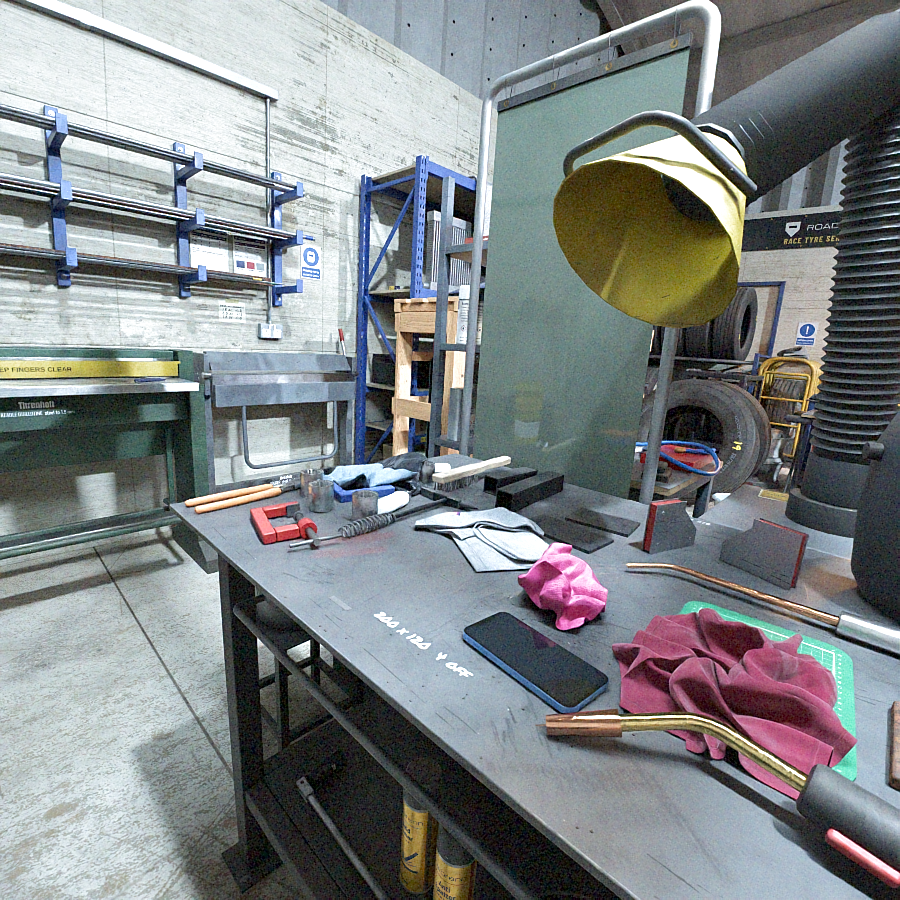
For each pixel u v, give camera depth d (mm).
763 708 404
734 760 371
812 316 5987
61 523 2385
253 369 2665
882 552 593
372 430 3620
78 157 2146
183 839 1075
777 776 321
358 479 1007
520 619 559
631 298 807
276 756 1052
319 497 855
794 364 6189
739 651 484
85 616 1900
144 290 2454
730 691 412
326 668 1499
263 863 1031
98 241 2269
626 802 332
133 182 2321
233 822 1126
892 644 512
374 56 3110
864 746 388
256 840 1012
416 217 2853
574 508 970
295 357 2890
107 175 2239
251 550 695
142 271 2430
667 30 5298
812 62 697
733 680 410
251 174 2451
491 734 388
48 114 2006
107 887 960
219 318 2751
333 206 3129
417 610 566
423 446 3582
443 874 683
